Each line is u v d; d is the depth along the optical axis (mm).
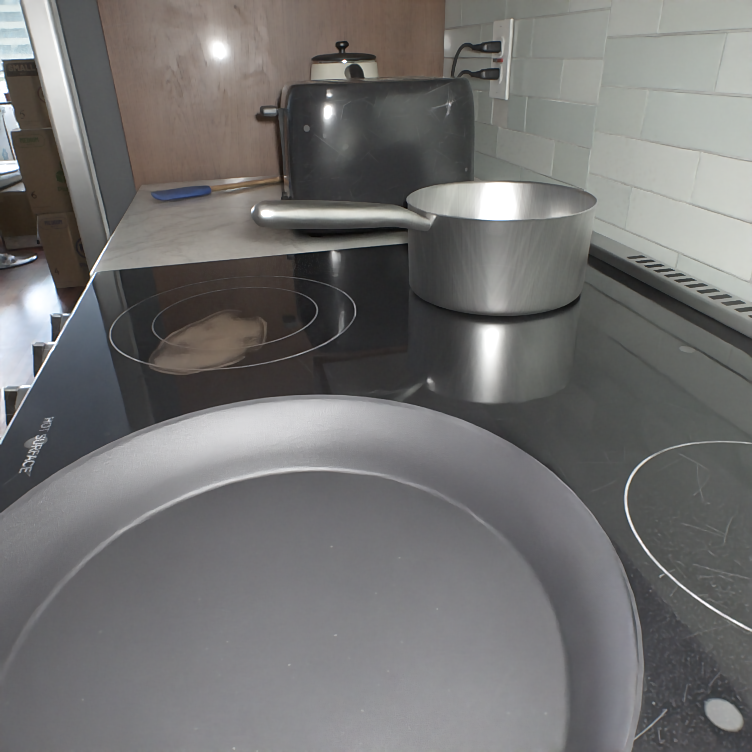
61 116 1178
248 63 1181
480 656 242
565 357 485
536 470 284
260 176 1277
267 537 305
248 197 1090
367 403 342
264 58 1184
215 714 224
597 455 367
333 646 248
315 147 780
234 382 463
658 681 236
